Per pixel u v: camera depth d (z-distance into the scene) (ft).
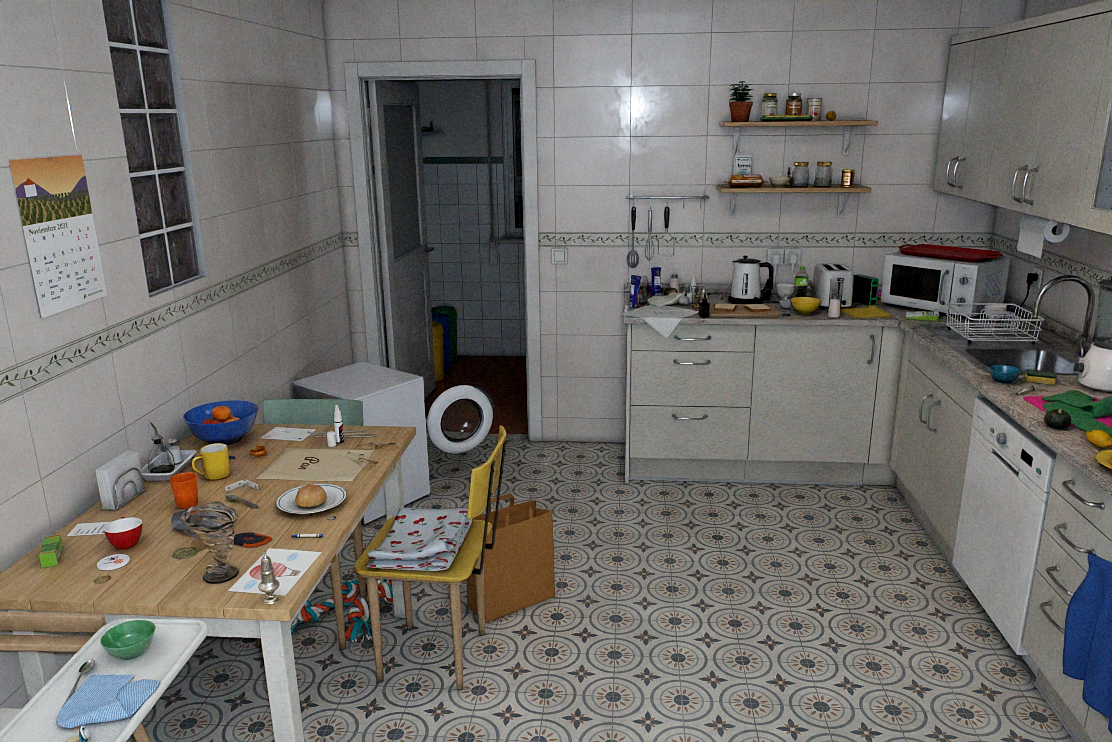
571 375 15.777
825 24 13.618
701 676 9.396
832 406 13.566
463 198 20.837
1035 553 8.769
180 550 7.269
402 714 8.852
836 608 10.653
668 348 13.509
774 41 13.759
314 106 13.897
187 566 7.014
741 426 13.799
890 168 14.195
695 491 13.990
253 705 9.011
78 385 8.037
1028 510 8.919
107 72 8.409
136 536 7.297
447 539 8.854
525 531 10.428
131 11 8.926
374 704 9.005
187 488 7.984
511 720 8.745
